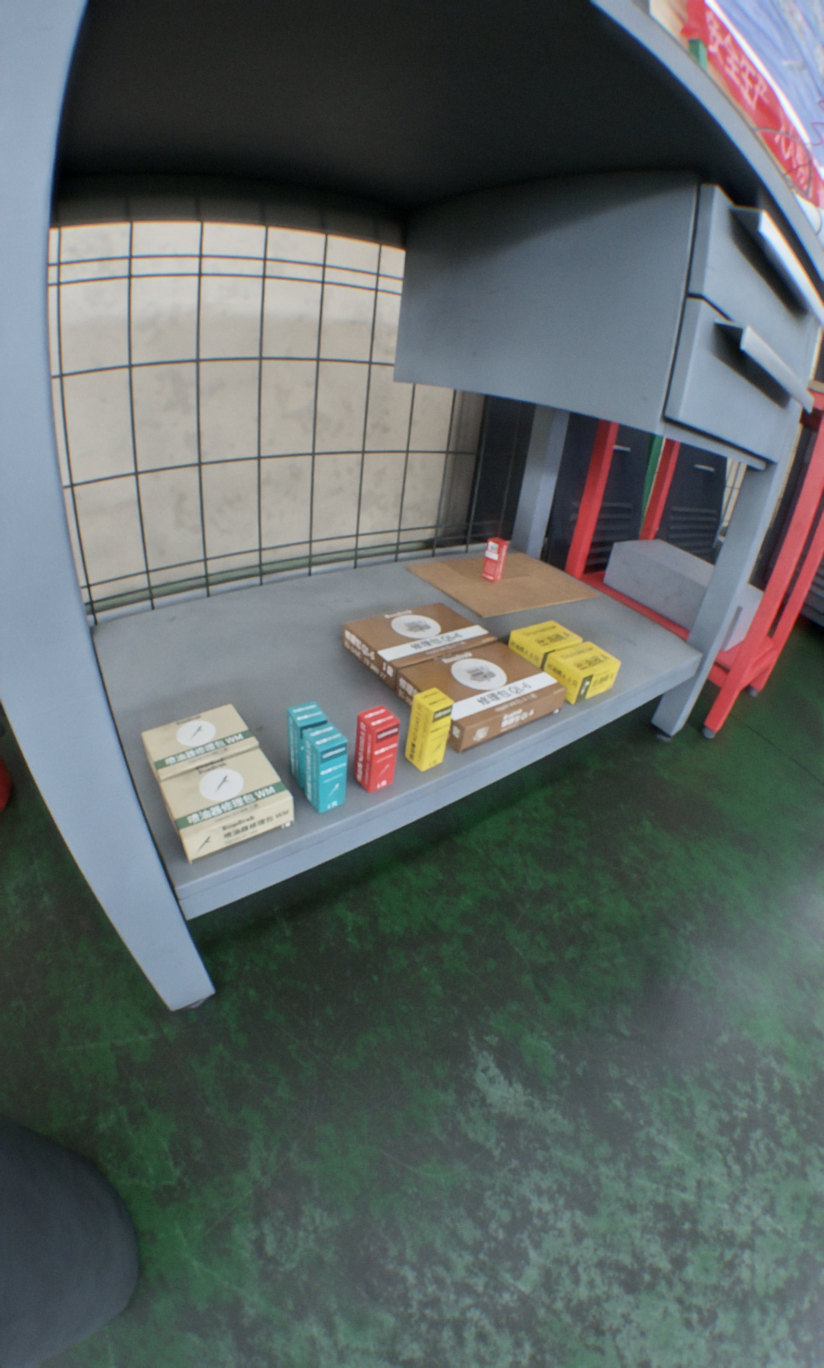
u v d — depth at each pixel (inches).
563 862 24.93
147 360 32.98
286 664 23.15
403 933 21.30
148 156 10.36
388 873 23.80
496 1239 11.39
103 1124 13.21
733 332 11.87
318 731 15.27
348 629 23.82
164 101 6.73
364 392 45.61
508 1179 13.18
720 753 33.38
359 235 18.56
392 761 16.97
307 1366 7.39
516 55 4.80
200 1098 14.79
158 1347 7.03
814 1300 6.08
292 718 15.76
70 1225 6.84
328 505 51.64
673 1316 7.82
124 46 3.50
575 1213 11.93
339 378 43.31
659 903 22.98
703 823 27.60
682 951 20.72
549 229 13.58
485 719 18.96
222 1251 10.46
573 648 23.60
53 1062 14.55
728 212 8.71
